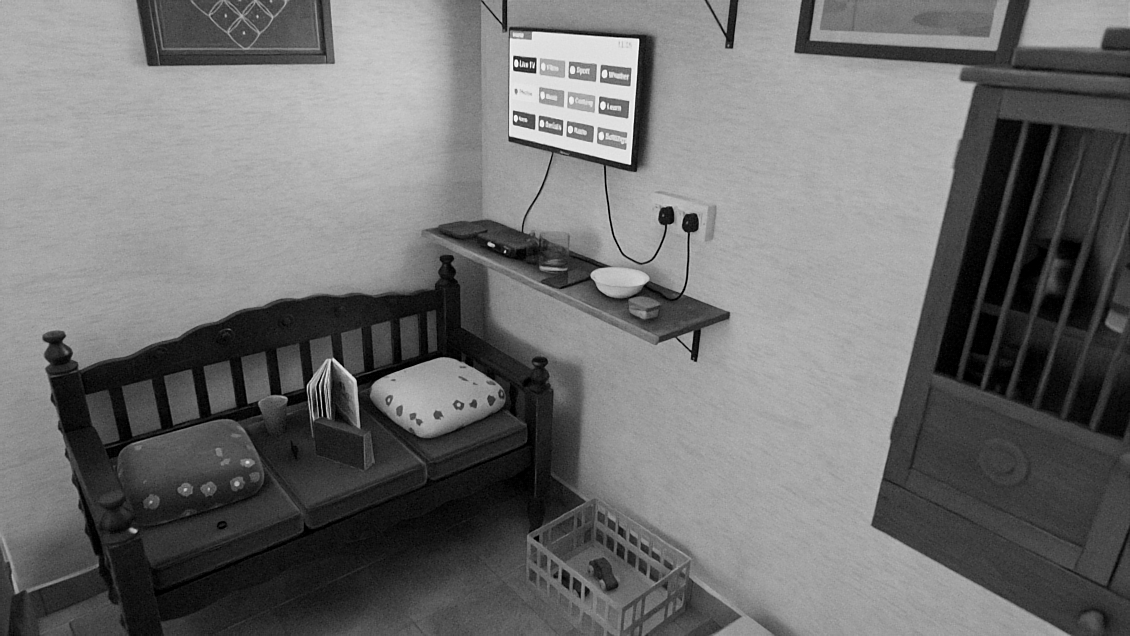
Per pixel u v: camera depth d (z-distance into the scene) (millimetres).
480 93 2560
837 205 1624
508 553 2482
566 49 2092
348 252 2429
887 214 1541
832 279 1674
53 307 1938
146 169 1976
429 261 2642
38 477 2043
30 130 1790
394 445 2211
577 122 2123
